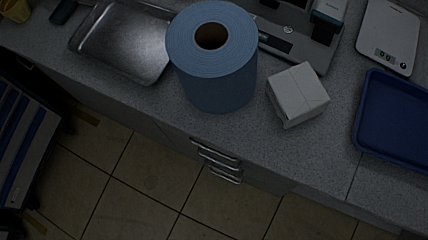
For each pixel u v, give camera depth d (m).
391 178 0.640
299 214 1.484
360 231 1.421
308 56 0.726
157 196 1.577
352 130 0.684
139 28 0.819
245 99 0.700
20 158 1.281
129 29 0.822
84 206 1.590
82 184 1.629
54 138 1.536
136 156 1.651
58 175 1.657
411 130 0.665
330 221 1.456
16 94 1.131
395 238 1.382
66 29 0.851
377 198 0.631
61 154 1.694
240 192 1.547
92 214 1.577
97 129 1.719
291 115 0.631
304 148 0.683
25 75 1.774
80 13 0.864
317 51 0.728
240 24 0.573
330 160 0.669
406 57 0.707
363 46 0.726
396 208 0.618
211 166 1.113
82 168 1.657
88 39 0.827
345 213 1.351
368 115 0.688
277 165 0.678
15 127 1.188
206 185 1.573
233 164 1.100
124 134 1.695
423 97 0.671
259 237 1.469
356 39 0.754
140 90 0.762
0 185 1.225
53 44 0.840
